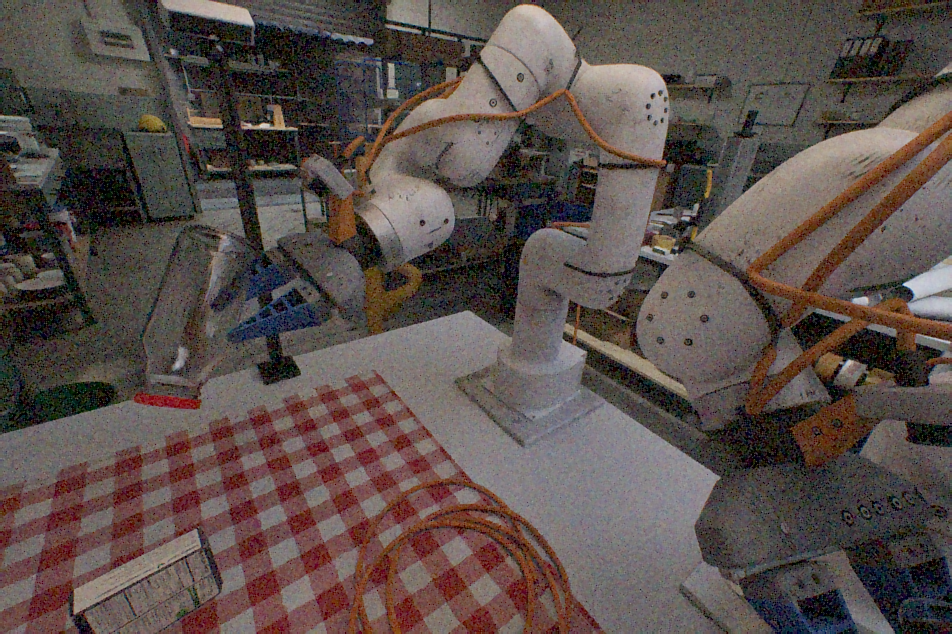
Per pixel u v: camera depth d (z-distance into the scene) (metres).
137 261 3.356
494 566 0.446
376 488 0.526
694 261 0.252
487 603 0.407
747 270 0.219
